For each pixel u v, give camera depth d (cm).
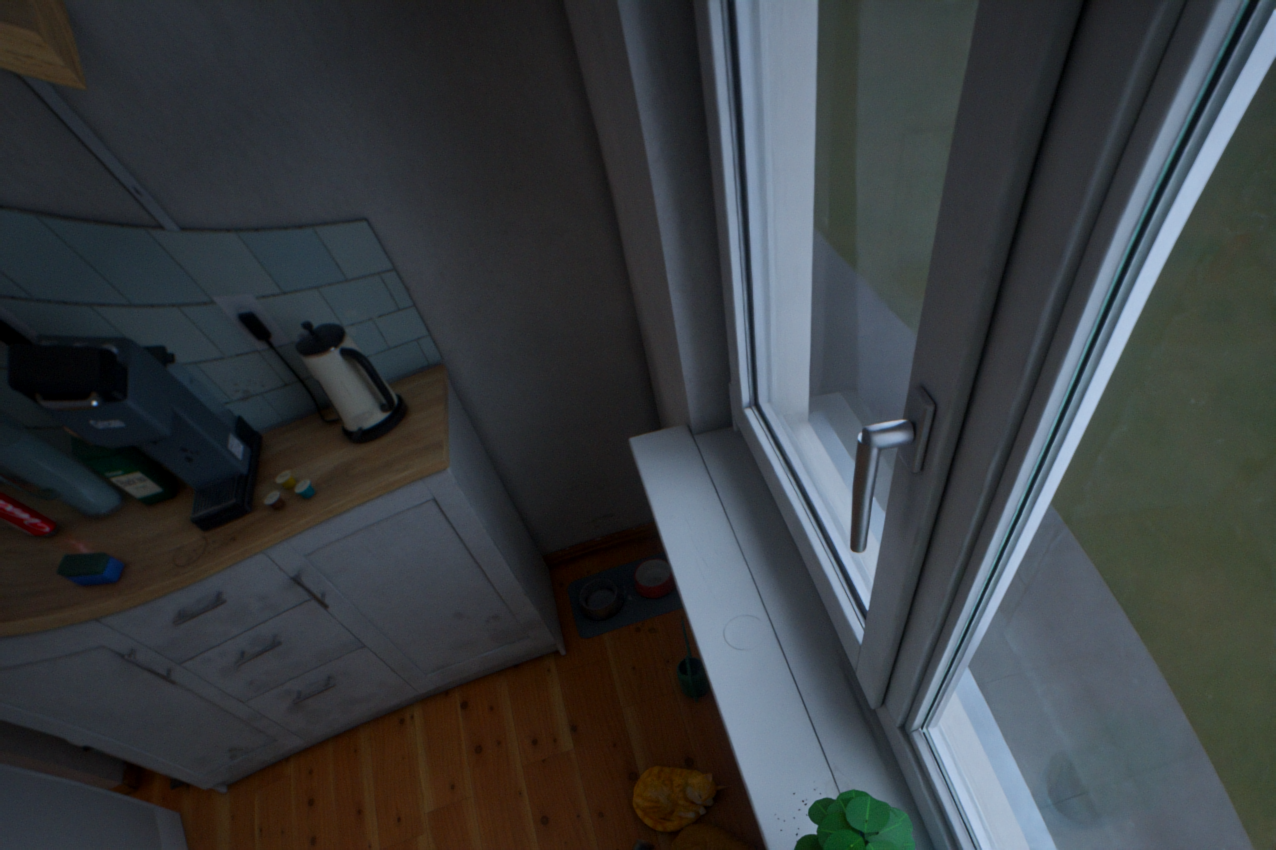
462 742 183.7
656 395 147.2
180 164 82.5
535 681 190.1
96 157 81.7
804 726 87.1
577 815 177.1
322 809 176.7
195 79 78.3
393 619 145.9
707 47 47.6
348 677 156.9
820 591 86.9
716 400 99.3
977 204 24.3
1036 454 35.5
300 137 82.2
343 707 167.7
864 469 42.7
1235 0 16.6
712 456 103.3
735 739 86.3
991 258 25.8
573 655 193.0
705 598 93.5
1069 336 26.6
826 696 88.6
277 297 94.6
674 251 69.7
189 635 114.8
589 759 182.3
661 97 53.8
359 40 77.9
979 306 28.8
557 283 112.7
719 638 91.3
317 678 151.0
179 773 155.0
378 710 176.8
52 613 97.2
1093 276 23.1
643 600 199.0
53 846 126.0
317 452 110.3
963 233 26.2
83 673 111.4
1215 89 17.7
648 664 192.1
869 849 56.2
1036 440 34.1
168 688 125.7
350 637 143.4
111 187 83.4
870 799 59.1
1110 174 20.0
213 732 148.5
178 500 107.1
